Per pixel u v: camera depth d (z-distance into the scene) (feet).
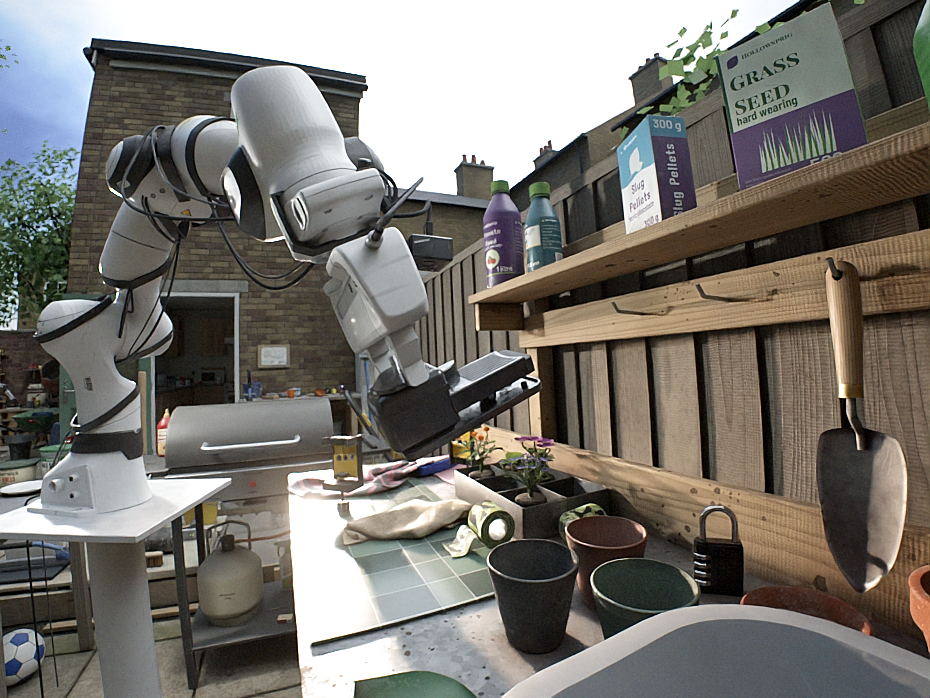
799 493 1.501
